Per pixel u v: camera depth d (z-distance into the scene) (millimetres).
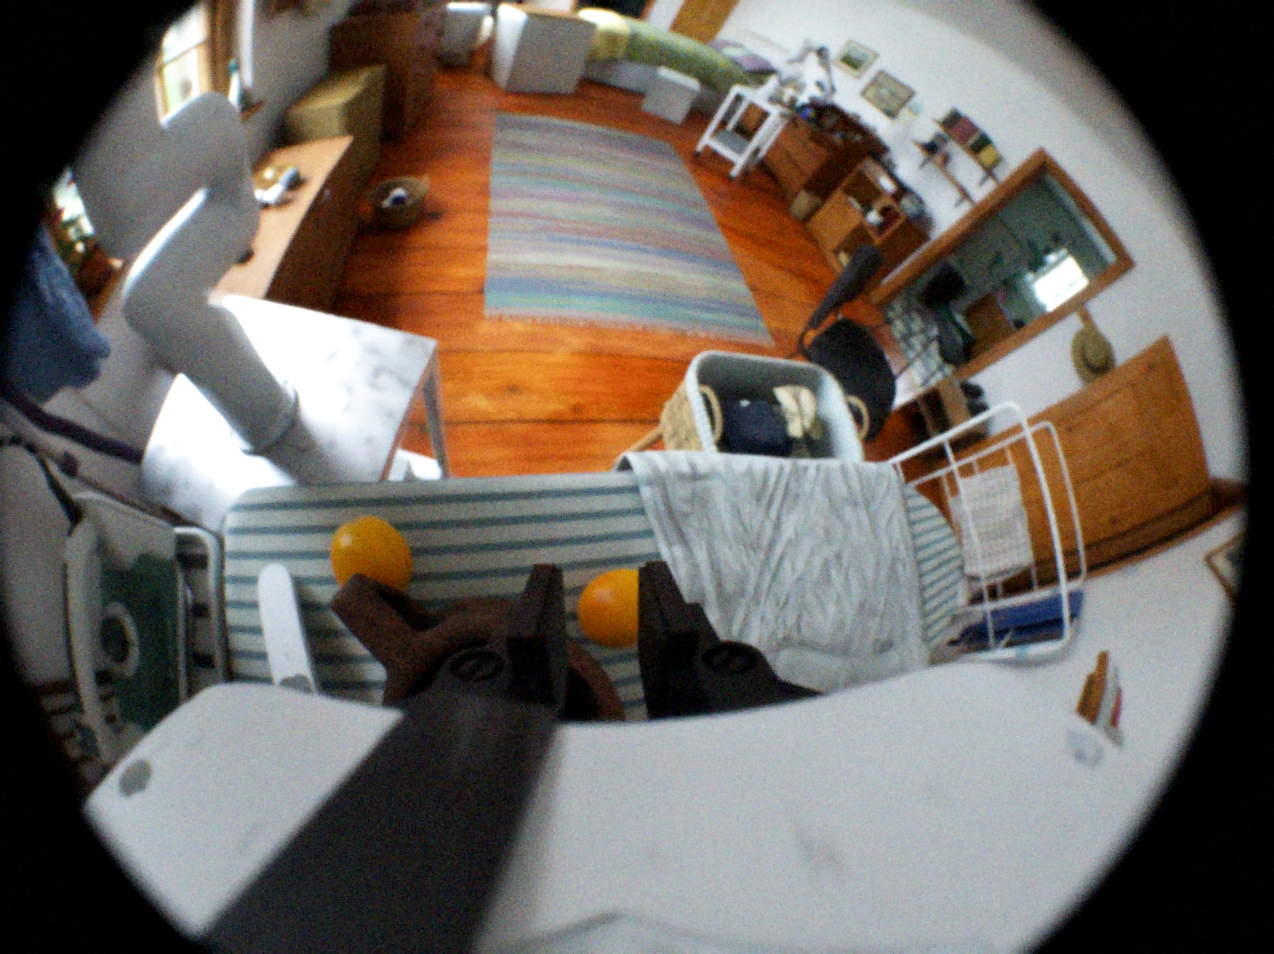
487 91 2093
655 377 1552
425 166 1582
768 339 1889
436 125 1748
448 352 1297
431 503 324
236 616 225
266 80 521
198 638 208
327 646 253
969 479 1074
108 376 361
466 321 1359
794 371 907
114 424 409
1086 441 1071
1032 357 1446
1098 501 1007
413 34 930
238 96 430
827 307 1066
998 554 935
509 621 86
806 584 424
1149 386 595
